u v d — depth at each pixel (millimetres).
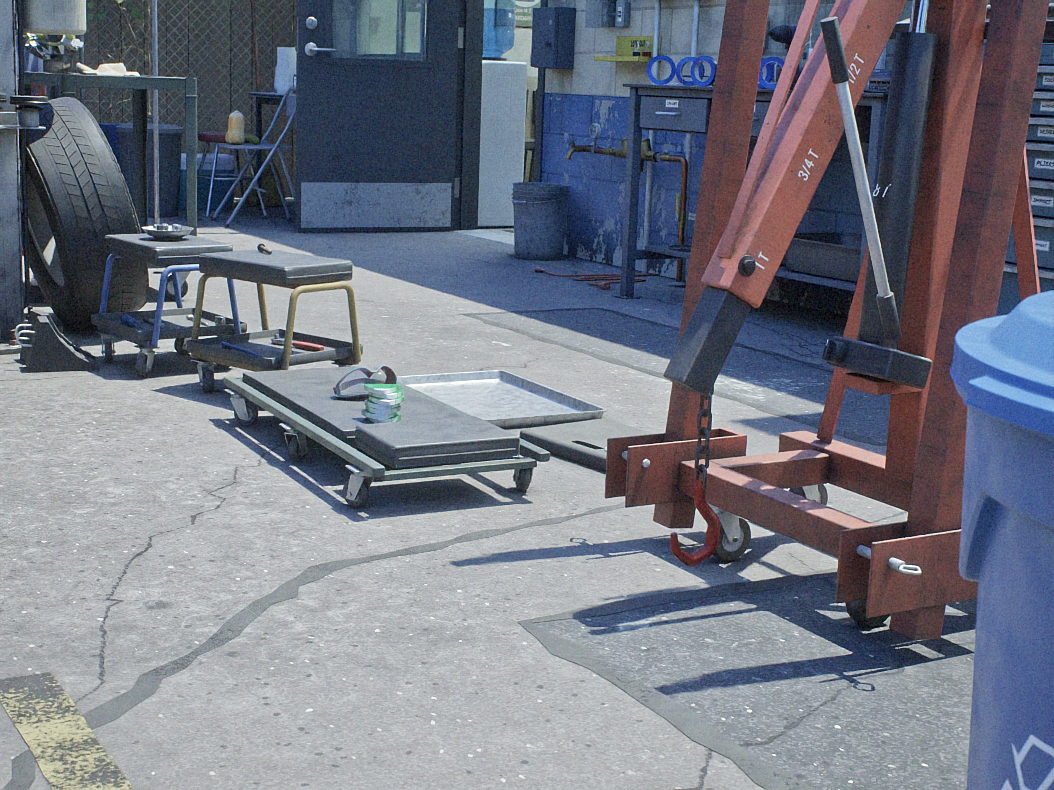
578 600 2753
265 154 10319
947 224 2809
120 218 5005
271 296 6293
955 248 2448
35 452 3657
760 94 5743
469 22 8986
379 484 3481
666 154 7059
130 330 4562
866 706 2325
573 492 3471
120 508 3222
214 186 9989
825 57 2646
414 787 2010
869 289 2798
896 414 2914
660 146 7321
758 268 2618
